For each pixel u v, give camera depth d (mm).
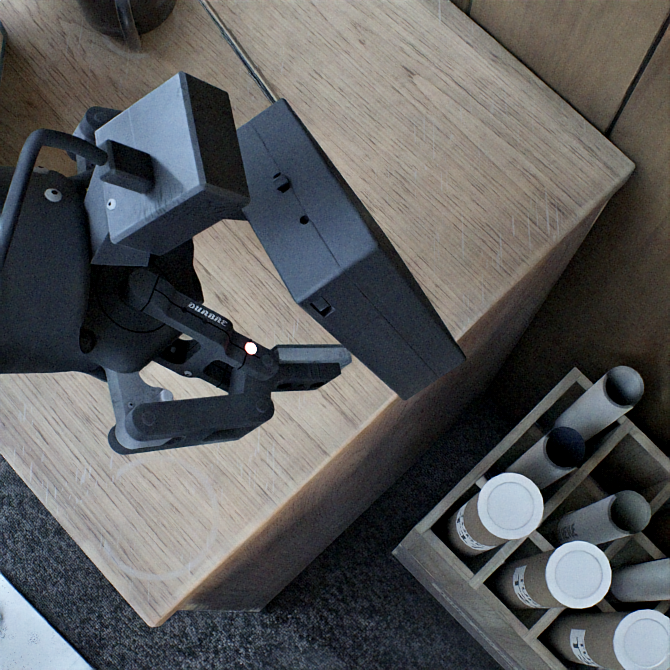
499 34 790
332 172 361
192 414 363
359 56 789
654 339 966
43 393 715
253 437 706
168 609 674
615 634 820
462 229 749
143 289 363
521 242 746
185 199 294
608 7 655
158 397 361
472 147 767
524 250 745
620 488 1266
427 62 788
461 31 796
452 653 1475
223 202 301
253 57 789
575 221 752
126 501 694
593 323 1056
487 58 789
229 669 1468
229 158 305
